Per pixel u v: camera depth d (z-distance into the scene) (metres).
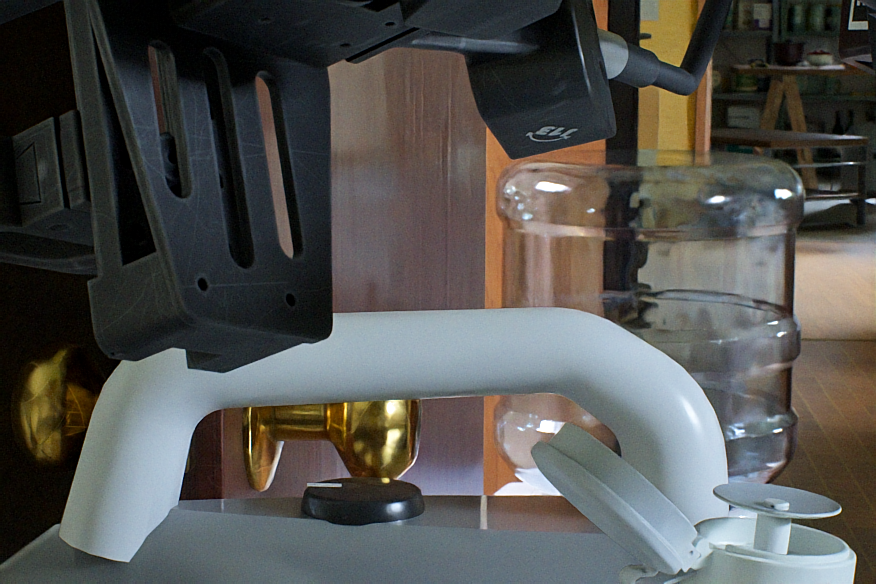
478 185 1.623
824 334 7.422
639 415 0.724
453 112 1.474
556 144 0.502
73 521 0.740
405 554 0.716
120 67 0.412
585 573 0.704
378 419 0.866
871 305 8.140
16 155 0.438
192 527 0.738
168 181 0.436
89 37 0.431
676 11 10.109
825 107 14.420
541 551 0.712
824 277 8.957
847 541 4.577
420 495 0.744
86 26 0.432
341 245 1.074
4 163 0.437
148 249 0.425
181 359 0.730
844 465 5.327
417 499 0.740
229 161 0.452
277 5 0.427
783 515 0.520
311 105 0.455
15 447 1.222
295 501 0.758
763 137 10.889
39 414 0.884
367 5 0.436
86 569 0.742
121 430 0.731
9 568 0.754
